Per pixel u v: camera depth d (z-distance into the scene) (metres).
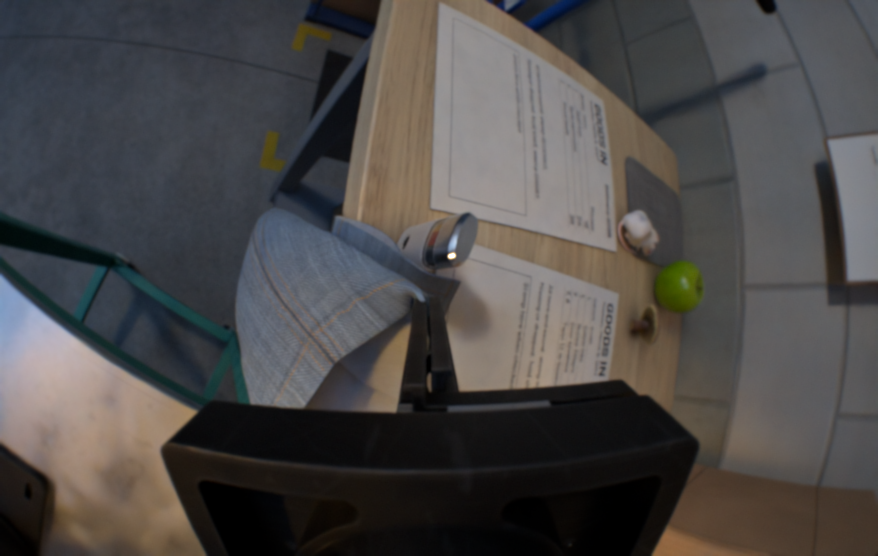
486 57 0.319
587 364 0.379
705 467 0.382
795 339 0.363
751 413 0.408
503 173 0.319
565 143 0.373
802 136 0.353
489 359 0.303
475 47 0.312
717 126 0.508
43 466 0.139
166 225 0.898
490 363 0.303
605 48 0.746
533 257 0.337
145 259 0.864
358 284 0.165
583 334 0.375
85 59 0.716
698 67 0.530
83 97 0.731
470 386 0.292
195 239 0.943
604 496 0.066
